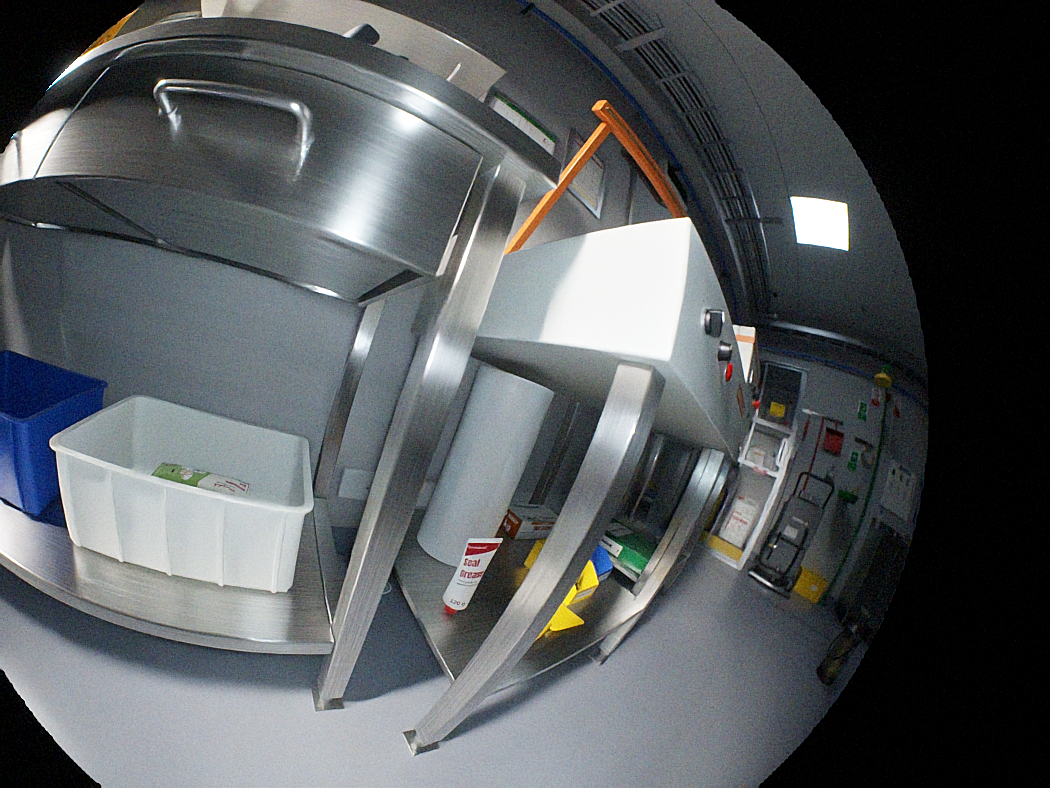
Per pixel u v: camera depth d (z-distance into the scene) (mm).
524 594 271
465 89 481
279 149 160
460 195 231
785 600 902
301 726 294
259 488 572
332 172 184
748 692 311
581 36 541
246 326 587
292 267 413
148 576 258
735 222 1131
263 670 375
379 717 364
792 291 1417
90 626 217
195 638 232
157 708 183
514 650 258
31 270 243
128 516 242
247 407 634
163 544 265
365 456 795
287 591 373
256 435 544
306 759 234
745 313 1975
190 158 131
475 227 245
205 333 549
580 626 473
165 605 237
